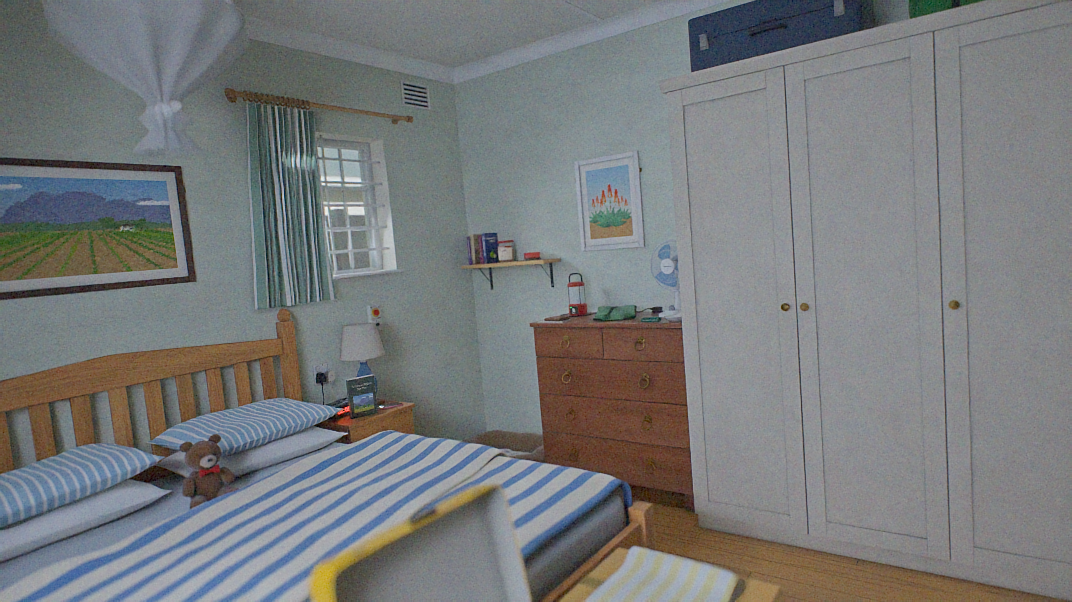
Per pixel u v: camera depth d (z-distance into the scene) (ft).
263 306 10.150
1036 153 6.872
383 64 12.486
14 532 6.402
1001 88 6.980
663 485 10.564
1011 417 7.282
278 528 6.140
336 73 11.618
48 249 8.027
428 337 13.355
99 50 6.703
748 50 8.675
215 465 8.104
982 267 7.273
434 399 13.460
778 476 8.938
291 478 7.482
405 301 12.858
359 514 6.320
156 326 9.056
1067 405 6.973
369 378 10.697
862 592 7.769
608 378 10.942
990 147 7.099
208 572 5.348
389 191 12.576
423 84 13.382
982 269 7.275
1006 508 7.414
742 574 8.408
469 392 14.349
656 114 11.438
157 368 8.881
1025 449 7.241
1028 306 7.070
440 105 13.779
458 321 14.103
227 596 4.931
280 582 5.100
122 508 7.138
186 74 6.784
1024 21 6.780
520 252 13.609
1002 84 6.971
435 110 13.653
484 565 4.460
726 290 9.056
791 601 7.712
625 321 10.771
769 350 8.801
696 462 9.618
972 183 7.234
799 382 8.591
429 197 13.458
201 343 9.561
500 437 13.872
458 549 4.320
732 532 9.552
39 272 7.947
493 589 4.473
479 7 10.470
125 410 8.561
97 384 8.288
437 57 12.925
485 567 4.463
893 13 9.148
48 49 8.086
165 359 8.968
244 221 10.144
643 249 11.907
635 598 5.033
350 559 3.506
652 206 11.697
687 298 9.388
